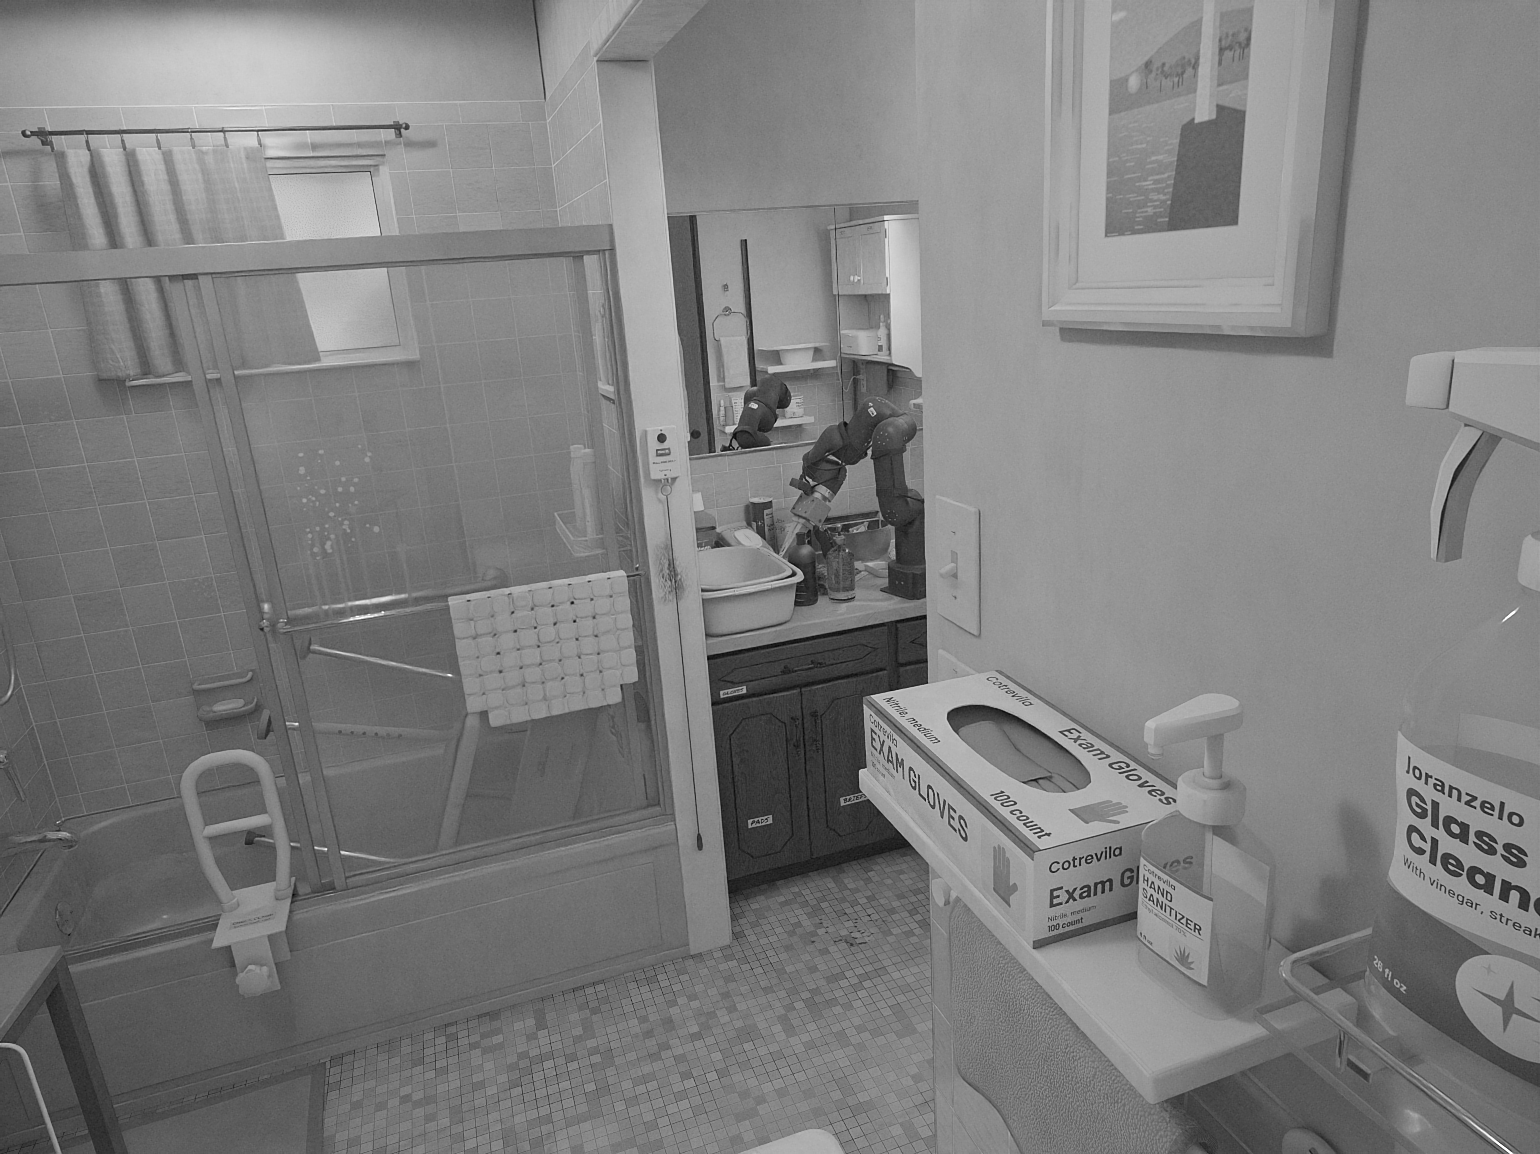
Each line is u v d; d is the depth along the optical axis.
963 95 0.757
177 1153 2.037
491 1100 2.121
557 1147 1.994
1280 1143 0.603
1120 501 0.657
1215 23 0.515
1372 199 0.455
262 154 2.394
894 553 2.982
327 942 2.209
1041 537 0.751
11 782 2.272
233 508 1.963
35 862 2.463
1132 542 0.652
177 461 2.541
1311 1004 0.397
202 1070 2.186
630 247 2.036
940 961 1.045
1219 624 0.589
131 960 2.076
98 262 1.758
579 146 2.249
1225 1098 0.645
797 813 2.669
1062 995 0.557
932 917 1.047
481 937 2.324
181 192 2.325
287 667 2.049
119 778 2.690
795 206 2.824
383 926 2.243
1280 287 0.496
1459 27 0.408
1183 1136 0.588
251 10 2.355
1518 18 0.387
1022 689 0.778
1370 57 0.446
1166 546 0.622
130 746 2.678
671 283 2.087
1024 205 0.706
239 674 2.713
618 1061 2.202
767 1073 2.140
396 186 2.543
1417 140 0.431
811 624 2.524
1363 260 0.464
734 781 2.579
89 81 2.290
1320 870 0.546
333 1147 2.033
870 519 3.118
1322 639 0.520
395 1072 2.217
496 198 2.627
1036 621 0.776
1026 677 0.803
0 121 2.252
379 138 2.503
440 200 2.584
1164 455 0.611
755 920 2.649
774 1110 2.044
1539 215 0.390
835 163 2.841
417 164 2.546
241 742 2.769
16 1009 1.303
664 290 2.081
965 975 0.819
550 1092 2.131
